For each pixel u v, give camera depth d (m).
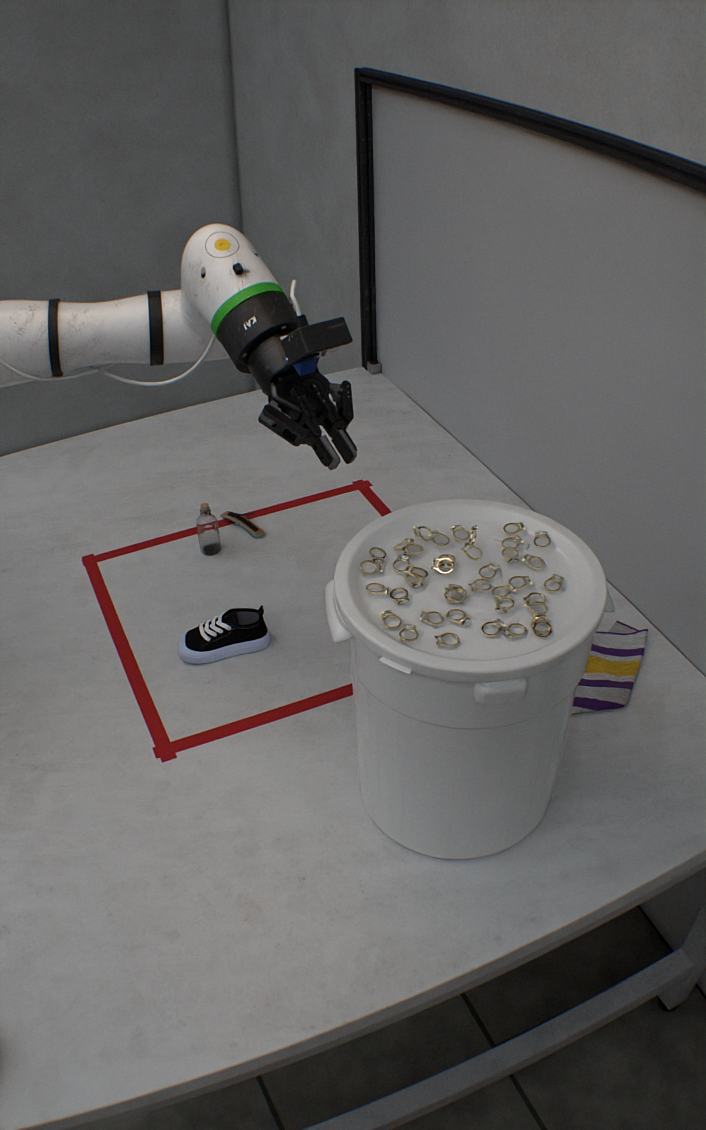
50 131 2.871
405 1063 1.624
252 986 1.029
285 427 1.081
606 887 1.123
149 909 1.117
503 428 1.825
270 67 2.635
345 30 2.076
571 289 1.474
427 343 2.024
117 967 1.046
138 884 1.148
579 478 1.622
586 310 1.455
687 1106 1.489
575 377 1.543
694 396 1.273
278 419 1.077
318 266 2.731
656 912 1.820
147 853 1.188
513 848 1.183
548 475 1.717
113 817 1.237
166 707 1.408
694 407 1.280
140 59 2.847
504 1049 1.424
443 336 1.945
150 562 1.703
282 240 2.980
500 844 1.156
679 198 1.164
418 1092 1.367
